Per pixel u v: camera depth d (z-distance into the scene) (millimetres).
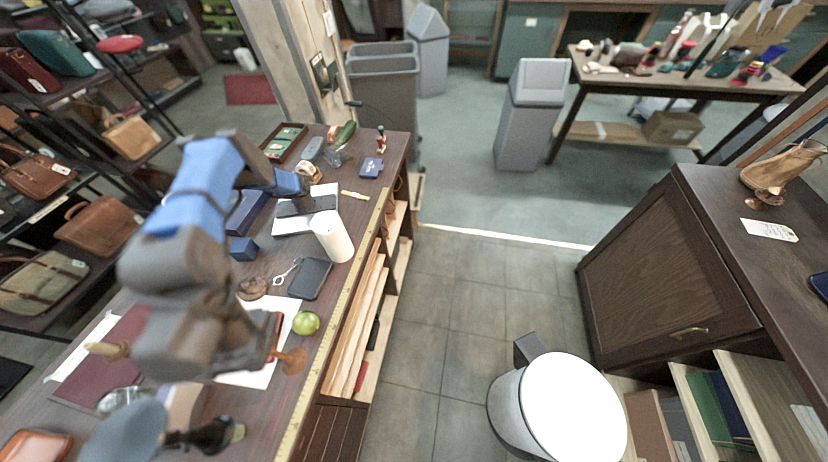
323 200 857
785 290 668
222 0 3570
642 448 1044
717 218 815
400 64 1796
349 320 825
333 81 1193
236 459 486
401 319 1537
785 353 596
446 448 1176
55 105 2540
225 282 344
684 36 1790
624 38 3060
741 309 696
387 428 1227
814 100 908
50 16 2336
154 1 3177
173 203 321
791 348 588
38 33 1264
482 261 1758
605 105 2924
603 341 1268
